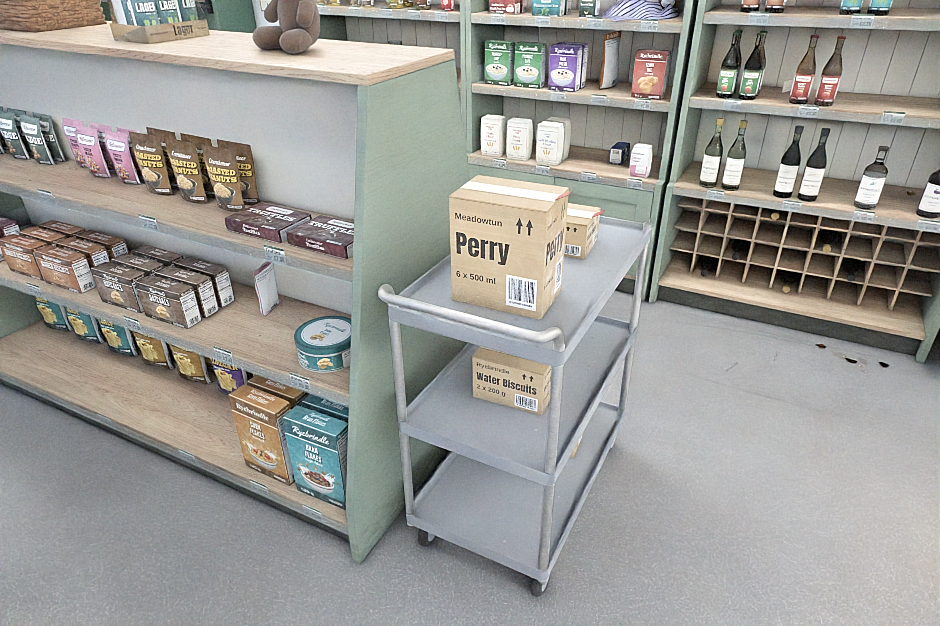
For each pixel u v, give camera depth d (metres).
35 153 2.311
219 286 2.073
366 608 1.779
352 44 1.788
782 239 2.973
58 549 1.966
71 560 1.931
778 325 3.028
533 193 1.419
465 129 3.332
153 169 2.009
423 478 2.166
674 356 2.821
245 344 1.917
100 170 2.187
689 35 2.686
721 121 2.751
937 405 2.521
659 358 2.808
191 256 2.323
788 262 3.081
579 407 1.741
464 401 1.767
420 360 1.943
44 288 2.225
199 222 1.859
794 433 2.384
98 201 2.010
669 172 3.026
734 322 3.063
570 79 2.999
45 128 2.307
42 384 2.454
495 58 3.123
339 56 1.613
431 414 1.720
